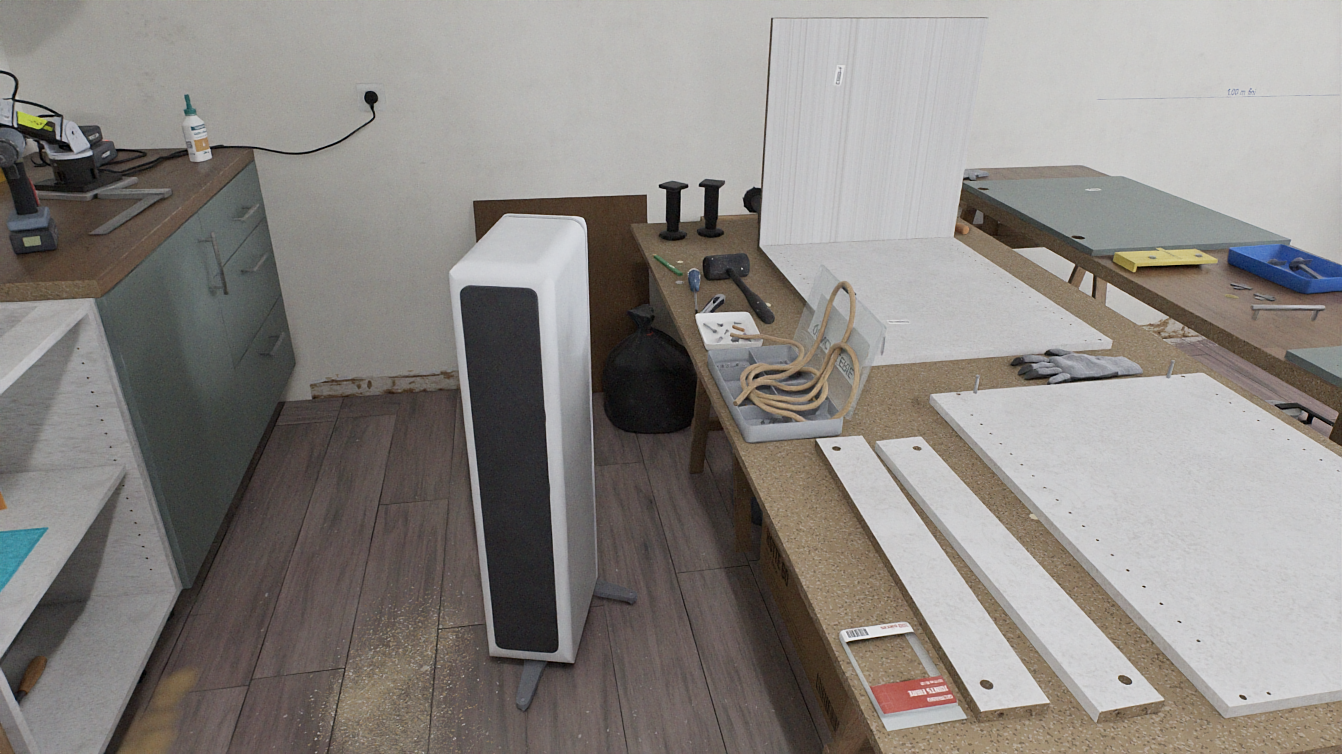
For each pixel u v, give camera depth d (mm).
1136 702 925
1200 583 1100
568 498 1752
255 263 2652
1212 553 1155
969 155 3178
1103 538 1182
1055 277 2164
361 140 2777
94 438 1761
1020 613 1047
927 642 1026
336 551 2355
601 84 2834
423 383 3184
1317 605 1066
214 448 2200
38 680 1719
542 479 1672
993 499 1293
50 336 1510
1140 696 933
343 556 2336
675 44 2821
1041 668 991
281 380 2845
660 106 2900
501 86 2782
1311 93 3319
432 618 2127
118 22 2516
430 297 3047
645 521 2493
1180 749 894
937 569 1119
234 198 2496
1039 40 3034
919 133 2244
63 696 1685
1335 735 912
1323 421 2986
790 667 1997
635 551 2370
